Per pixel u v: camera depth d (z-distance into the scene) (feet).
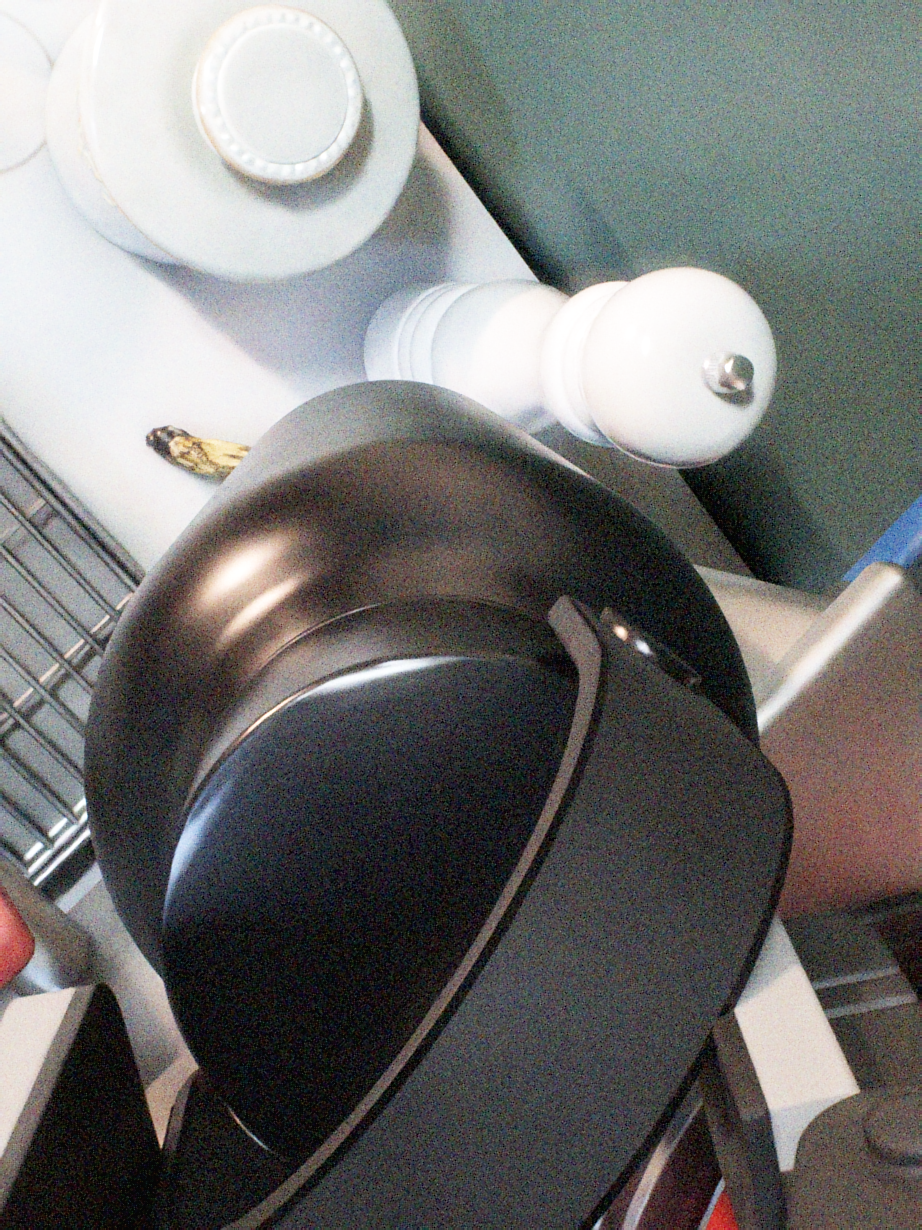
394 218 2.096
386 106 1.758
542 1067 0.331
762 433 2.098
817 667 1.045
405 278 2.116
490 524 0.563
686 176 1.767
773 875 0.365
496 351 1.816
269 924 0.455
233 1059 0.462
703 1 1.514
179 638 0.566
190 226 1.699
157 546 2.045
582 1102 0.333
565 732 0.450
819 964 0.383
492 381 1.830
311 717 0.445
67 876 2.072
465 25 1.872
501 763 0.451
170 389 2.018
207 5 1.660
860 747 1.069
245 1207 0.437
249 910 0.454
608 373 1.563
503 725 0.449
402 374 2.008
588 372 1.590
